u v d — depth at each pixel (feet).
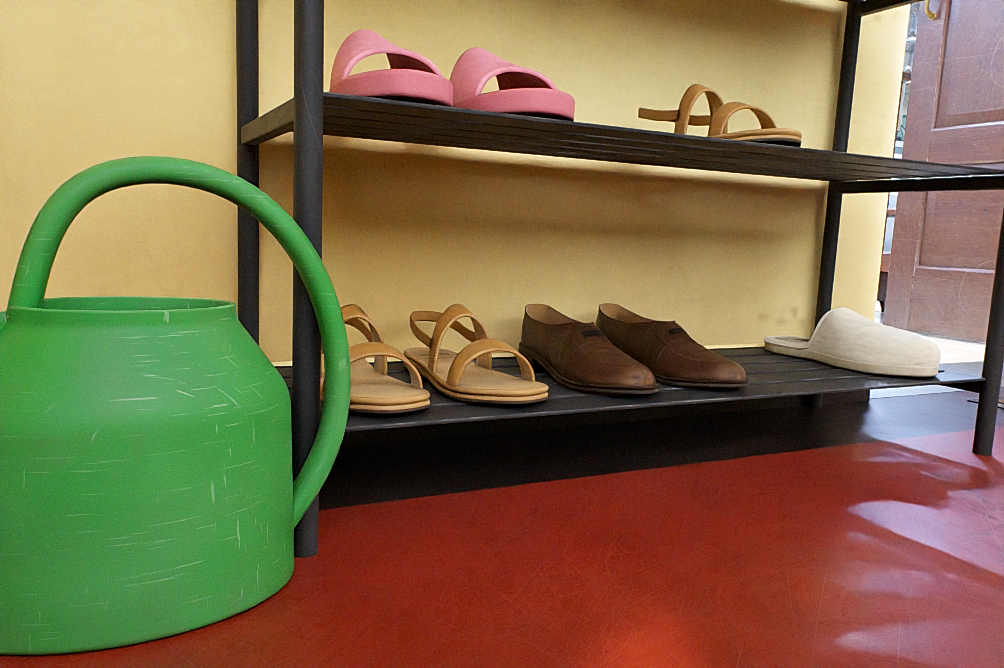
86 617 1.550
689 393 2.725
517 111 2.256
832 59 3.955
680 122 2.997
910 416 4.044
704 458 3.110
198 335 1.665
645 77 3.468
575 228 3.413
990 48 7.035
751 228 3.870
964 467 3.158
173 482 1.591
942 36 7.414
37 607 1.529
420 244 3.100
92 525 1.533
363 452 2.988
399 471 2.779
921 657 1.694
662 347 2.944
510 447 3.142
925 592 2.009
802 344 3.611
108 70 2.540
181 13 2.612
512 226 3.273
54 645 1.542
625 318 3.401
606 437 3.359
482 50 2.571
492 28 3.112
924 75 7.574
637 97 3.464
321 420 1.972
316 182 1.925
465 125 2.365
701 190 3.697
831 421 3.850
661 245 3.636
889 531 2.418
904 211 7.781
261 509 1.748
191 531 1.624
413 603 1.822
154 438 1.562
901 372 3.213
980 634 1.808
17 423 1.491
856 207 4.181
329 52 2.842
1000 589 2.050
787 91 3.851
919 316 7.664
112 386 1.542
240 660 1.563
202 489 1.629
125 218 2.619
